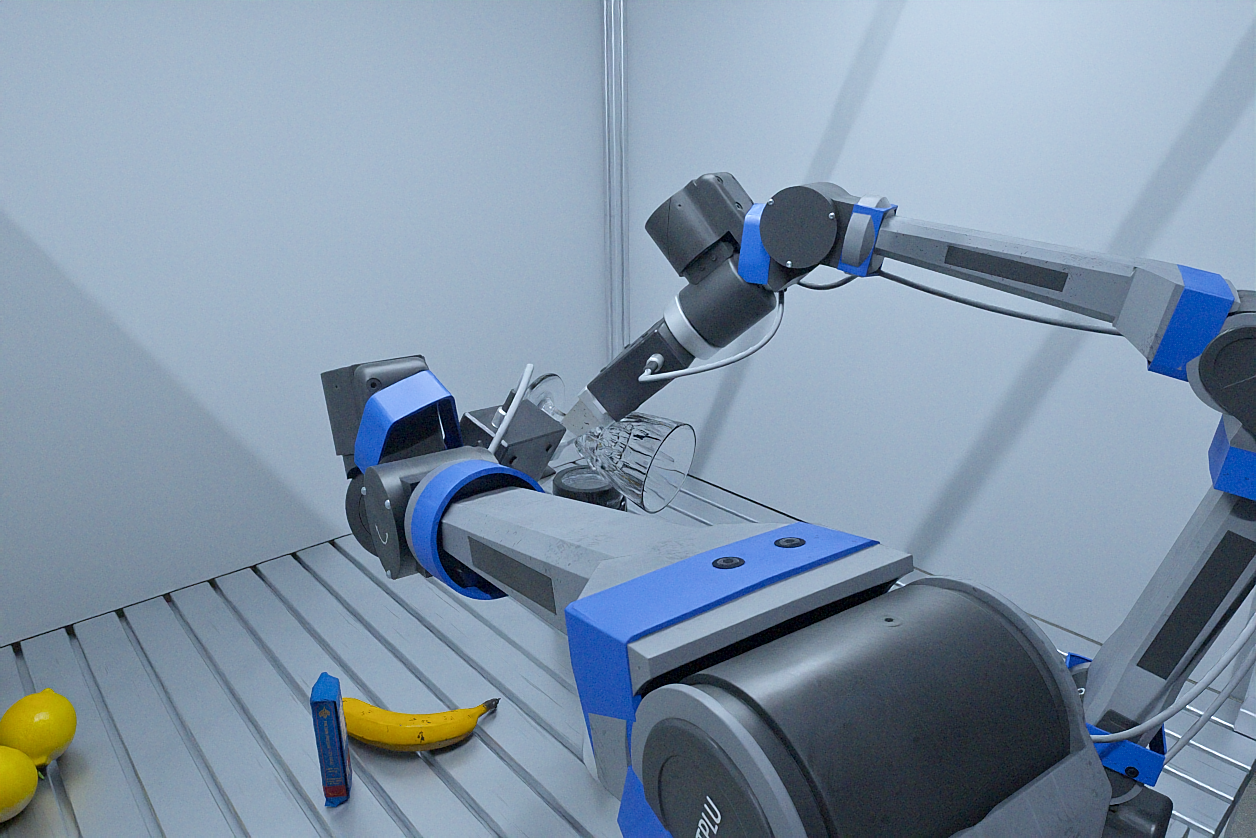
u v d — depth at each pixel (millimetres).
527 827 713
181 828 710
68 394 947
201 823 716
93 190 915
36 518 955
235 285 1040
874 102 1018
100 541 1007
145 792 750
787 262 576
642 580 208
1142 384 861
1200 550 500
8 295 886
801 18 1067
